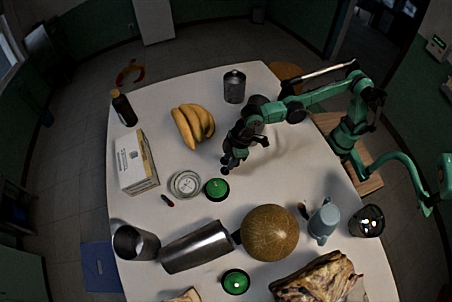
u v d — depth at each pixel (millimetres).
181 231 467
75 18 1658
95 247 682
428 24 593
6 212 754
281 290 299
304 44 2510
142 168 480
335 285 276
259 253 373
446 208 942
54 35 1396
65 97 1949
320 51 2264
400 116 1426
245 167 564
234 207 503
